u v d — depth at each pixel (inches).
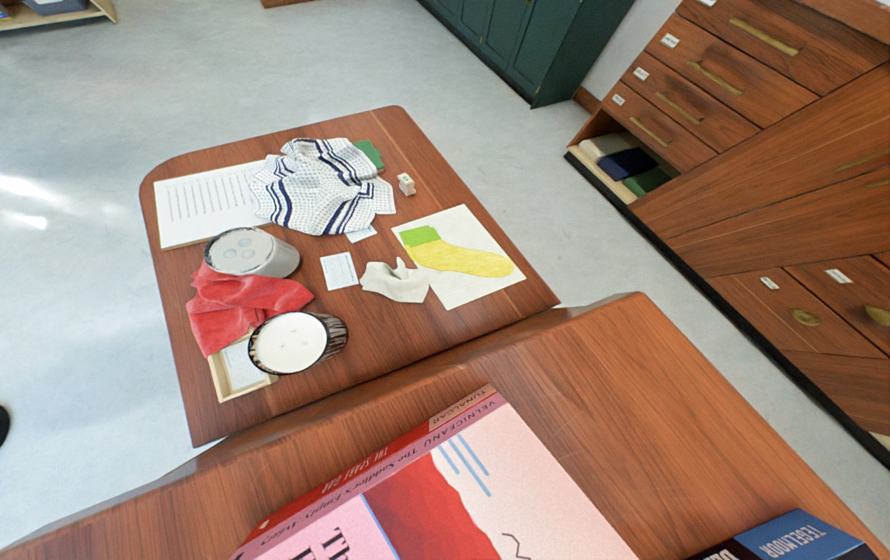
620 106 40.66
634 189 48.83
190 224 17.22
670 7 42.94
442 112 63.82
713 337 43.67
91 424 37.27
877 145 23.47
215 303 13.99
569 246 49.93
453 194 18.77
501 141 60.38
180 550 6.73
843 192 26.45
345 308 15.39
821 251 29.95
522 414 8.08
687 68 31.73
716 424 8.07
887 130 22.69
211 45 72.72
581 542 5.53
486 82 68.59
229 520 6.98
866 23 20.78
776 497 7.38
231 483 7.29
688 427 8.02
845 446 37.88
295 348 11.73
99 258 47.23
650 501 7.30
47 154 56.44
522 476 5.96
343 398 12.03
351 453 7.61
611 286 46.90
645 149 54.10
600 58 56.12
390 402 8.14
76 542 6.76
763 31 25.58
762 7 24.92
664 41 32.24
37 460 35.53
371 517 5.63
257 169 19.13
